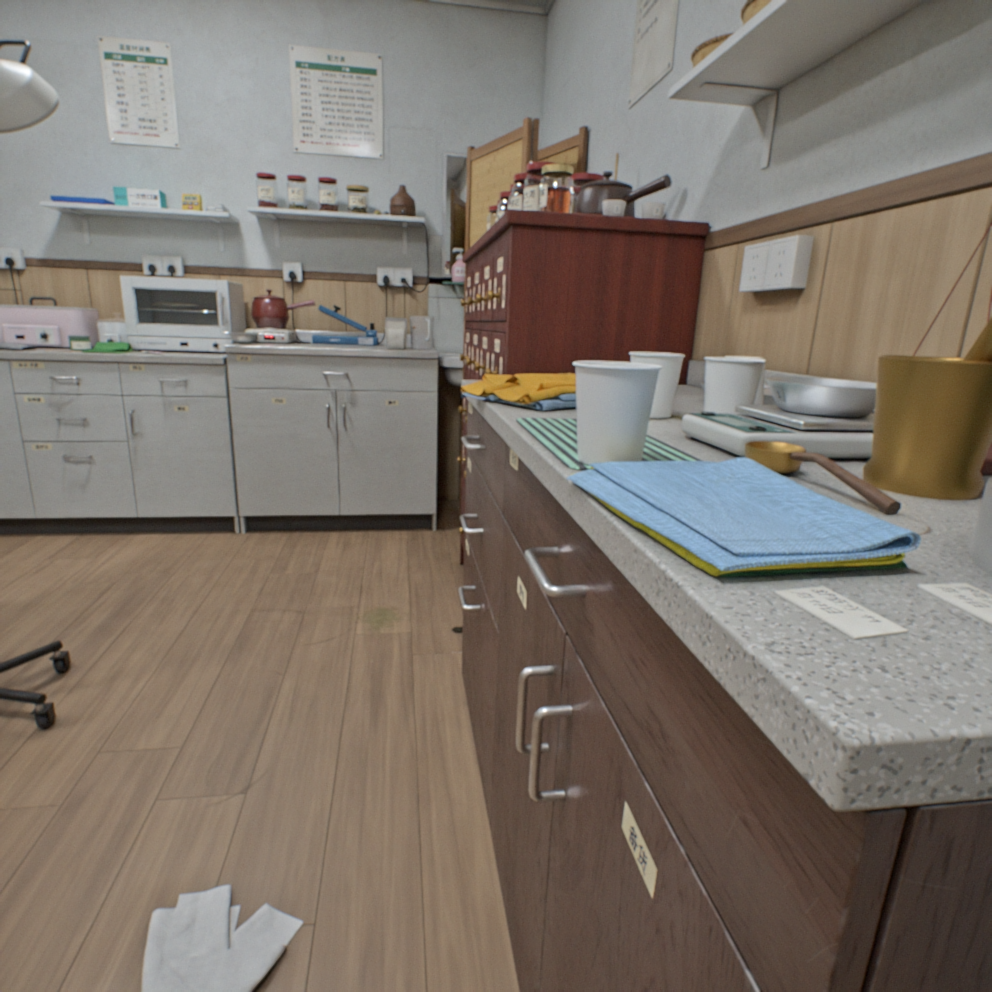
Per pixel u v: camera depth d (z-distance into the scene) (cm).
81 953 98.1
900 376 51.3
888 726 21.1
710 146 144.0
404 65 294.2
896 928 23.1
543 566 69.8
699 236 144.9
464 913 107.1
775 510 40.5
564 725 61.3
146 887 109.7
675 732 36.5
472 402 122.9
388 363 276.6
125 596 221.0
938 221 83.0
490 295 153.4
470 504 140.8
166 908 106.0
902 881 22.4
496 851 105.8
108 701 161.4
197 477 277.7
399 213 295.7
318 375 273.5
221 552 265.2
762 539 34.8
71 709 157.6
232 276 307.4
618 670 46.0
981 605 30.7
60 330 276.4
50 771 136.3
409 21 289.7
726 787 30.9
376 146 301.3
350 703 164.4
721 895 31.4
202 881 111.3
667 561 35.4
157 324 276.6
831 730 21.1
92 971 95.5
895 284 90.3
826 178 105.2
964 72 79.5
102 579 234.3
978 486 51.4
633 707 43.1
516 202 170.5
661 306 148.0
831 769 21.1
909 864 22.2
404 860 117.2
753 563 32.4
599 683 50.4
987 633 28.1
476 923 105.4
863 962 23.6
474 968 98.0
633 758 43.5
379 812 128.4
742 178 130.8
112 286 300.8
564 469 57.3
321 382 274.5
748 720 28.9
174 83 282.7
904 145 89.0
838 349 102.1
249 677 174.5
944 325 82.2
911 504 49.6
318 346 283.9
